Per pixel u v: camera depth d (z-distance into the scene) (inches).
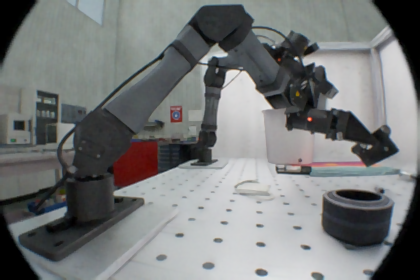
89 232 7.96
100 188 9.24
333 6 165.60
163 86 10.82
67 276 5.61
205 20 12.01
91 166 8.75
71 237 7.37
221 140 49.22
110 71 215.52
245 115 47.41
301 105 17.36
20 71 115.84
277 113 33.60
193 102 200.06
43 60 134.39
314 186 18.26
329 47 40.43
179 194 16.77
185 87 202.20
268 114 35.40
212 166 30.22
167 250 8.16
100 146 8.97
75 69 166.95
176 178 23.50
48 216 10.13
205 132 32.65
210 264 7.32
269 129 35.51
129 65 218.37
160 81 10.72
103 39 201.53
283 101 17.17
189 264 7.17
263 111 37.54
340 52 41.44
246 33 13.88
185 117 202.33
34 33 122.57
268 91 16.95
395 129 33.72
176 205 14.23
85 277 5.51
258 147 46.72
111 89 217.63
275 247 8.18
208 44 12.48
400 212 9.81
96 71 193.43
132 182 126.54
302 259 7.11
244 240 8.94
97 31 191.62
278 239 8.86
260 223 10.75
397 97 32.40
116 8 219.45
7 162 42.07
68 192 8.78
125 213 10.79
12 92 110.94
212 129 32.52
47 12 130.56
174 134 188.46
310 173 24.72
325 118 16.91
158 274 6.53
